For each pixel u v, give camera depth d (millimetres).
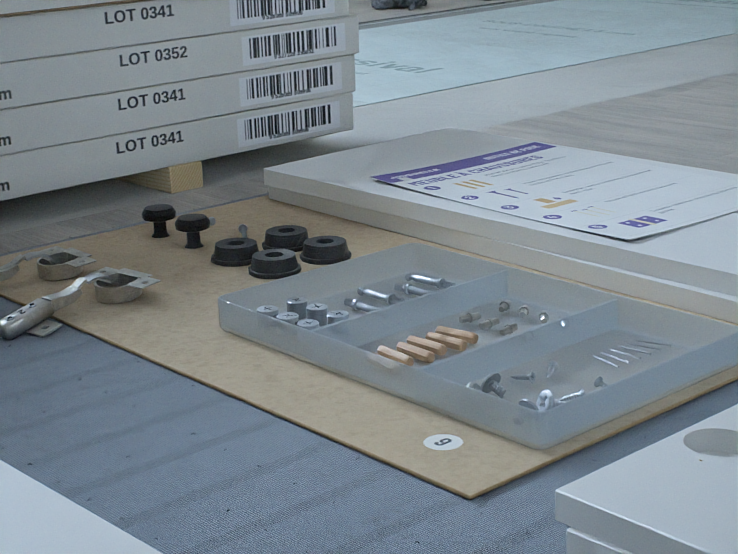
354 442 790
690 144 1546
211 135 1428
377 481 749
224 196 1390
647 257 1011
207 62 1407
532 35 2418
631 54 2183
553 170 1270
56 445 809
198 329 984
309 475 759
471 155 1345
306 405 844
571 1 2886
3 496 709
